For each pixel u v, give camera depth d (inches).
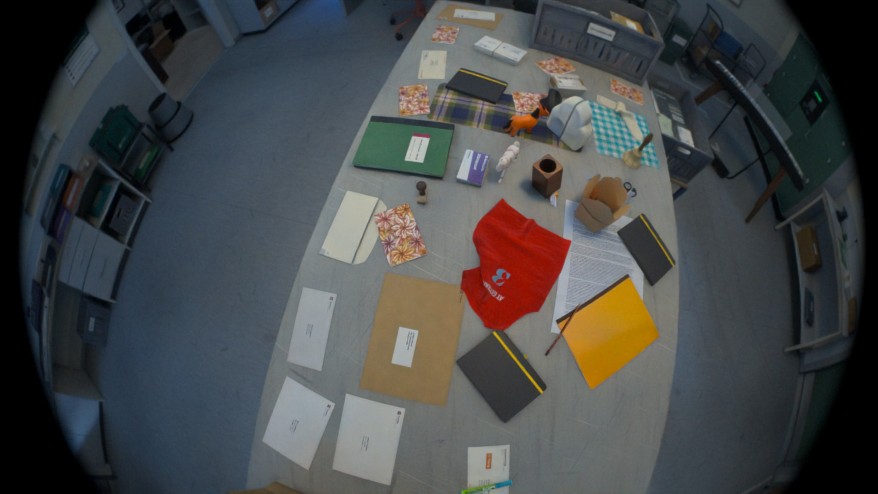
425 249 33.34
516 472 25.02
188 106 88.99
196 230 68.49
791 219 58.29
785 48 47.49
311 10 109.64
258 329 59.62
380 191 36.16
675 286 31.58
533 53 46.62
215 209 70.66
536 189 35.98
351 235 33.87
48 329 24.61
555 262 32.60
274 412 26.93
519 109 40.71
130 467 39.53
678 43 84.42
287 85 87.51
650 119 41.65
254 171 74.63
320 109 82.08
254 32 104.49
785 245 65.85
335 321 30.75
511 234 33.58
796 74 40.41
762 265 63.42
